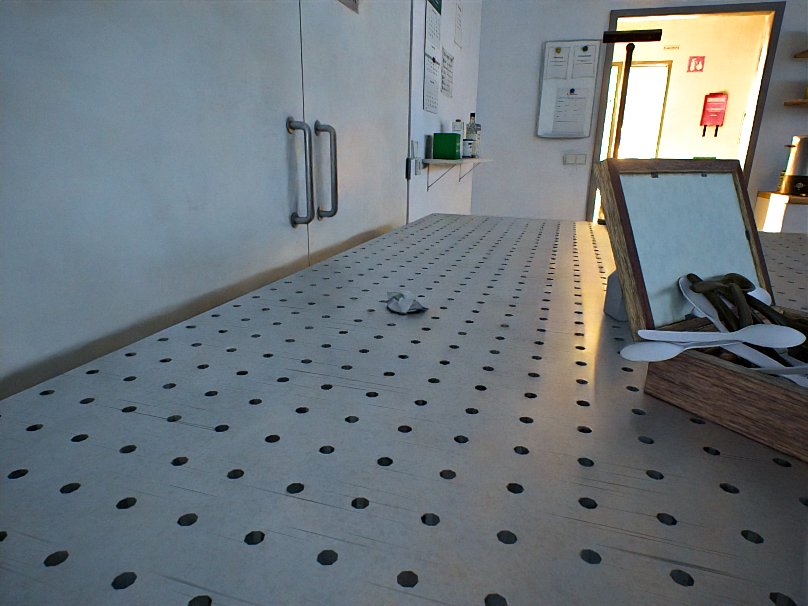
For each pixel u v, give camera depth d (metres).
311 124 1.281
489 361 0.589
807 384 0.430
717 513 0.346
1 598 0.271
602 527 0.331
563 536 0.322
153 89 0.776
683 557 0.307
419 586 0.283
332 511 0.341
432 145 2.591
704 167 0.607
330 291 0.865
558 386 0.530
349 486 0.366
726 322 0.522
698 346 0.483
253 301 0.801
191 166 0.873
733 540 0.322
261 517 0.334
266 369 0.556
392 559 0.302
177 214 0.852
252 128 1.036
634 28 5.162
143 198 0.778
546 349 0.629
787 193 3.117
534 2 3.507
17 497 0.348
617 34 1.591
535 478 0.379
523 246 1.313
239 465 0.388
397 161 2.005
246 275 1.067
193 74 0.856
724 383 0.450
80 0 0.646
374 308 0.777
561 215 3.839
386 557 0.303
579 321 0.736
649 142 9.780
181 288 0.879
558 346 0.639
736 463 0.403
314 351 0.608
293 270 1.264
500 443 0.424
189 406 0.474
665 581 0.290
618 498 0.359
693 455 0.412
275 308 0.768
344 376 0.543
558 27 3.508
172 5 0.796
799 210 3.003
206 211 0.923
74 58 0.646
